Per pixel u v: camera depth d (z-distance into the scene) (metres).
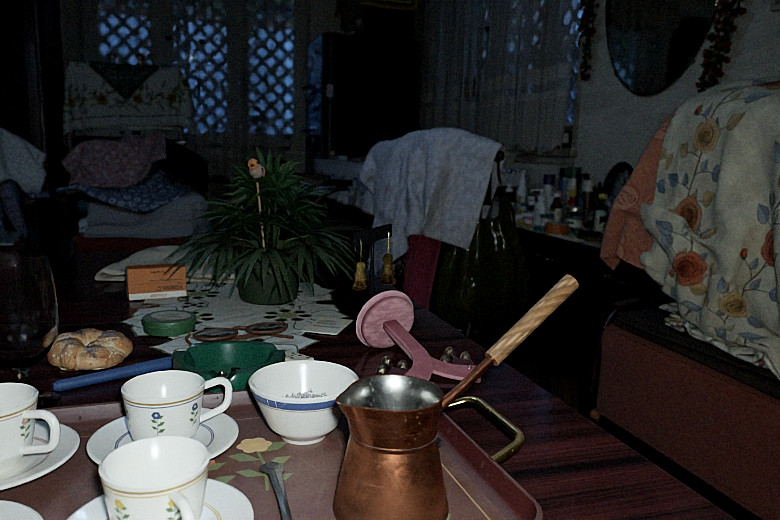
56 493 0.432
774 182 1.063
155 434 0.464
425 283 1.892
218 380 0.510
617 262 1.600
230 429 0.507
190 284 1.101
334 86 4.029
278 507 0.424
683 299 1.266
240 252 0.923
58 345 0.676
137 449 0.390
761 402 1.143
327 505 0.428
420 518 0.392
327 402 0.487
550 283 2.280
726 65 2.027
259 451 0.500
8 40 3.459
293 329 0.850
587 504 0.448
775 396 1.106
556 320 2.249
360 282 0.785
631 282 1.858
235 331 0.767
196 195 3.031
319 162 3.695
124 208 3.044
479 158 1.819
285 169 0.972
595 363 1.601
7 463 0.443
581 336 2.109
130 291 0.972
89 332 0.719
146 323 0.799
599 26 2.634
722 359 1.218
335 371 0.557
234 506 0.401
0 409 0.475
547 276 2.305
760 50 1.908
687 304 1.259
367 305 0.750
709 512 0.444
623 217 1.504
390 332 0.746
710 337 1.230
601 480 0.482
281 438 0.524
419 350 0.707
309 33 4.594
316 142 4.204
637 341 1.455
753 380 1.150
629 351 1.472
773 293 1.093
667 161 1.361
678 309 1.291
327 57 3.982
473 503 0.436
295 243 1.047
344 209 4.199
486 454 0.471
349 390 0.415
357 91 4.080
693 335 1.287
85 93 3.594
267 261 0.870
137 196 3.102
